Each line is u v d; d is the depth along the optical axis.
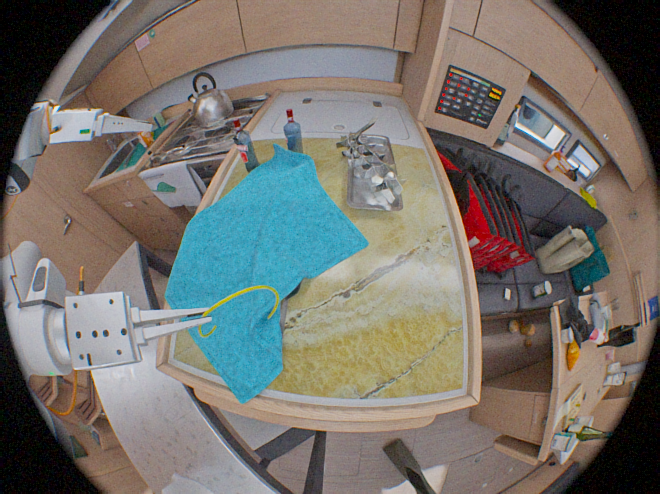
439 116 0.566
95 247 0.728
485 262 0.638
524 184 0.655
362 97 0.704
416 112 0.582
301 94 0.723
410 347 0.297
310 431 0.762
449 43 0.305
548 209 0.731
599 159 0.470
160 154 0.611
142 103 0.673
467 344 0.292
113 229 0.895
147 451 0.179
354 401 0.262
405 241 0.384
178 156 0.628
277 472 0.706
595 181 0.630
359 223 0.402
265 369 0.277
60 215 0.389
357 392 0.267
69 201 0.449
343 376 0.279
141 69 0.381
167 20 0.217
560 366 0.338
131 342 0.125
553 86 0.225
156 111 0.658
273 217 0.384
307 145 0.521
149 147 0.624
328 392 0.267
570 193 0.576
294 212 0.407
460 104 0.493
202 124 0.637
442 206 0.427
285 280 0.321
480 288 0.784
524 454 0.264
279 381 0.274
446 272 0.355
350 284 0.347
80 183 0.514
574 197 0.578
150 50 0.314
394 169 0.440
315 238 0.382
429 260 0.366
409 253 0.373
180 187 0.636
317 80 0.699
